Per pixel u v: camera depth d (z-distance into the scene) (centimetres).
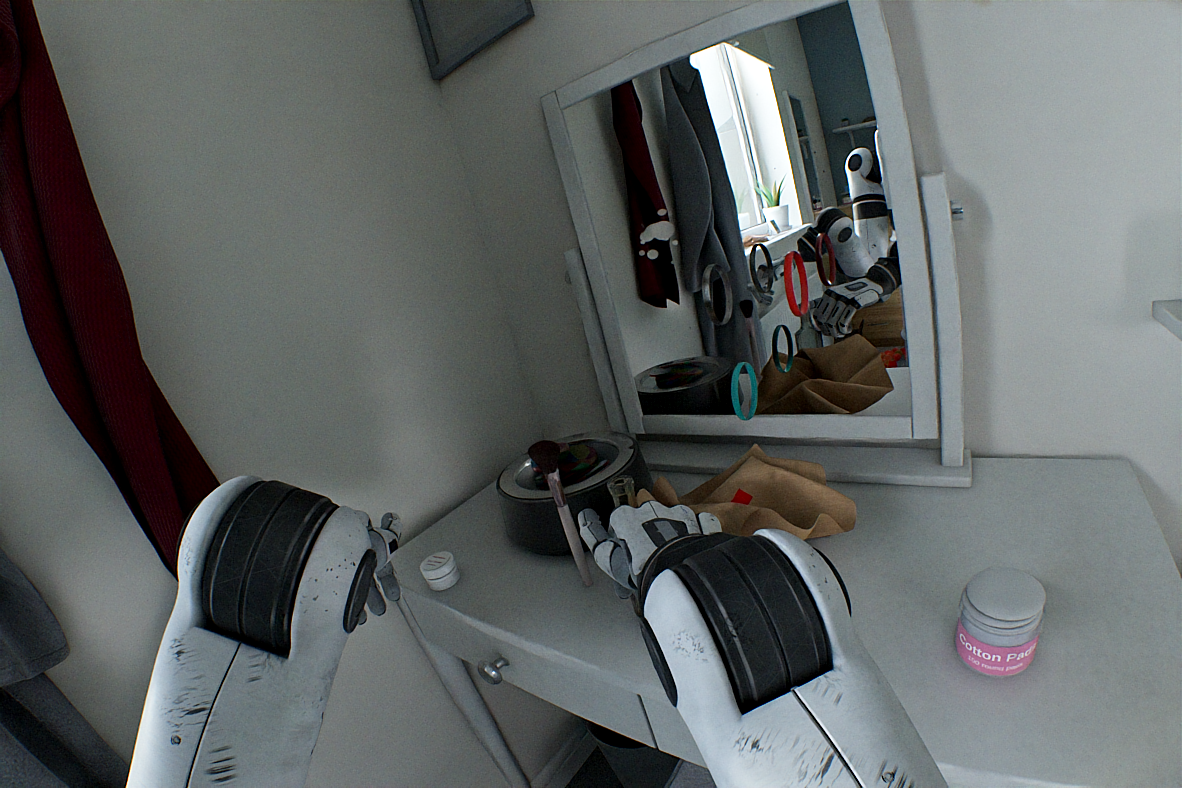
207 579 15.9
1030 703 26.5
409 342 79.1
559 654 46.0
